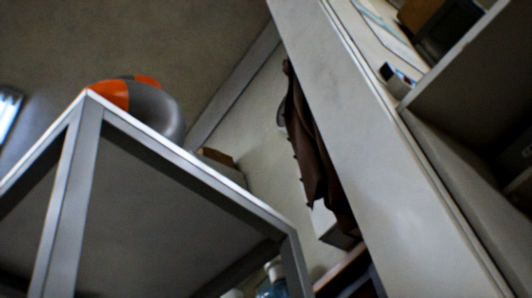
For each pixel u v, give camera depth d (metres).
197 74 3.059
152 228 0.839
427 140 0.936
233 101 3.109
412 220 0.828
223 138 3.046
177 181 0.742
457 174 0.892
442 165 0.883
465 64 0.974
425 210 0.814
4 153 3.209
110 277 0.904
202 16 2.824
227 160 2.701
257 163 2.564
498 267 0.725
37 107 3.032
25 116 3.059
